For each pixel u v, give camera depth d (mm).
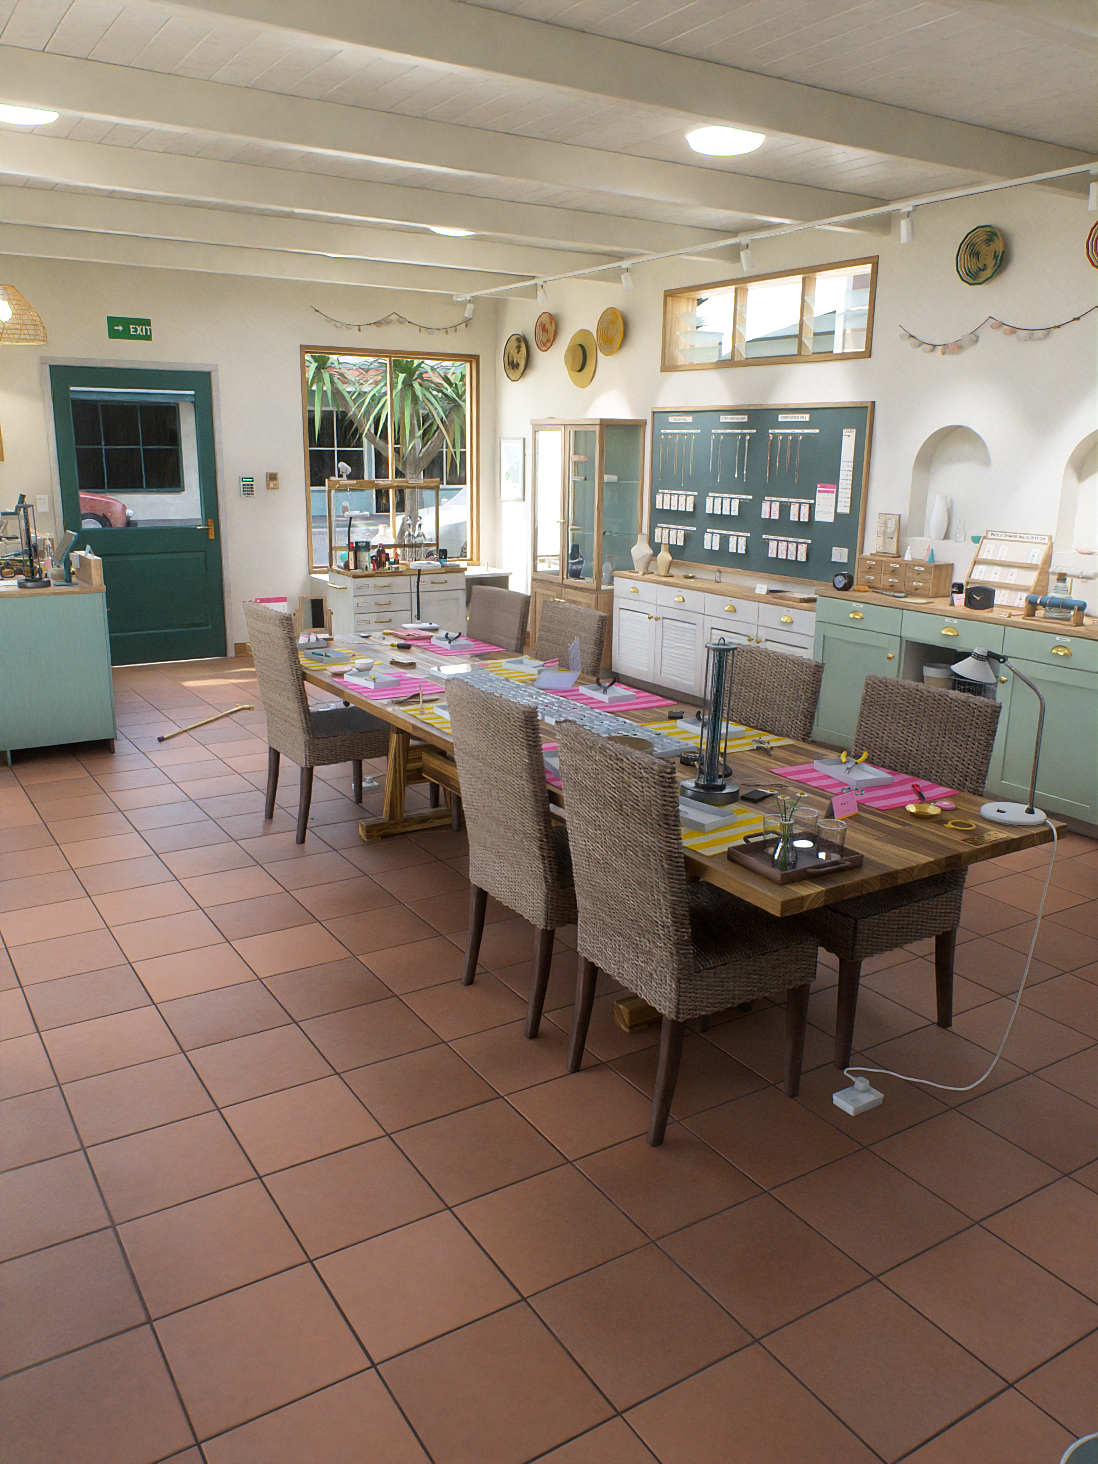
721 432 7351
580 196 6022
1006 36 3598
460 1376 2113
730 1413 2040
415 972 3714
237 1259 2406
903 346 6091
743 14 3443
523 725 3037
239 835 4972
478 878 3535
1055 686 5086
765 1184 2673
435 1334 2211
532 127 4711
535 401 9215
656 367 7864
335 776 5859
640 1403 2061
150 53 3862
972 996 3600
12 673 5858
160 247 7474
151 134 4897
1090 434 5282
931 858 2667
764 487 7080
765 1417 2032
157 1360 2141
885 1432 2005
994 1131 2893
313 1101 2983
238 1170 2699
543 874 3183
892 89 4148
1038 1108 2995
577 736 2773
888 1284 2359
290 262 7939
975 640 5405
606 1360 2154
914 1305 2302
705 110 3901
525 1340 2200
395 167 5434
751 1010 3492
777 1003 3540
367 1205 2581
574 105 4396
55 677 5974
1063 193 5022
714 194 5420
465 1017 3429
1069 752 5068
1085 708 4976
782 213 5659
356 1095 3017
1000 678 5277
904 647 5795
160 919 4096
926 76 3997
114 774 5844
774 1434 1998
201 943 3906
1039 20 2999
